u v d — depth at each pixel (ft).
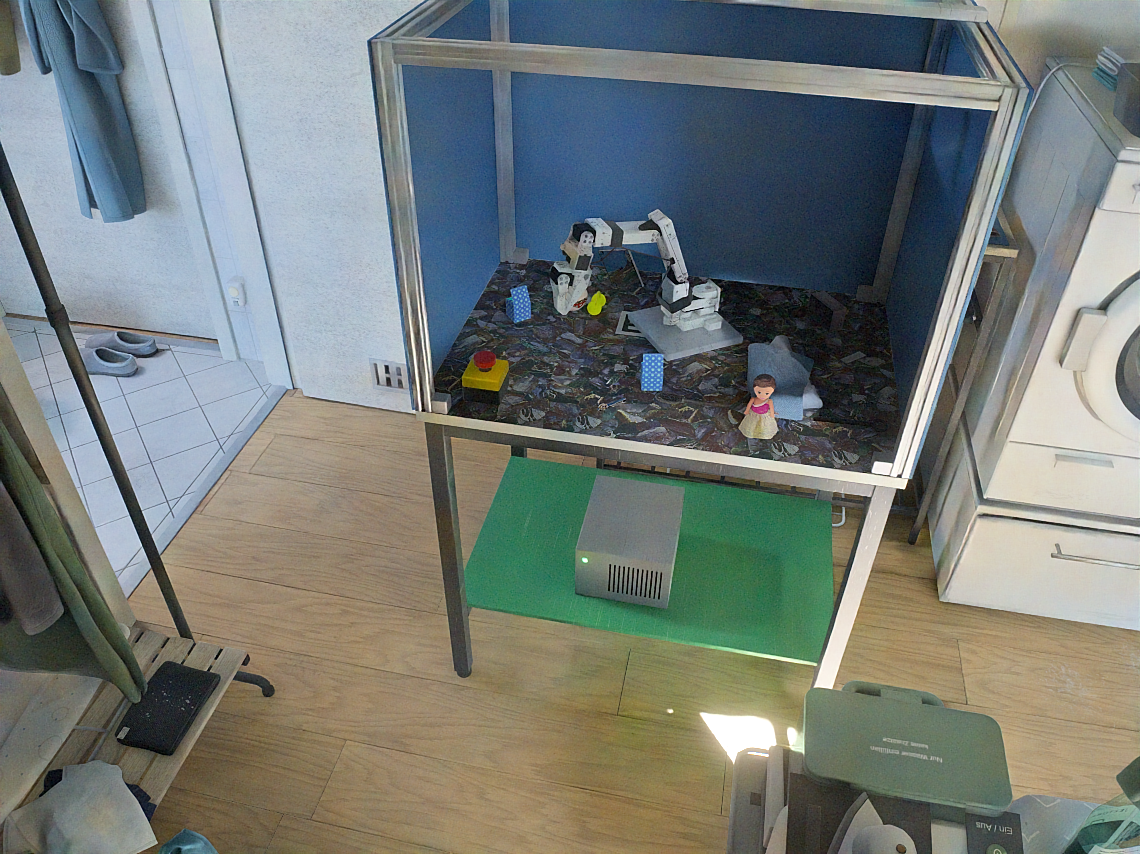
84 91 8.355
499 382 5.171
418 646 7.063
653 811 5.985
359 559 7.794
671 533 6.351
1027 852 2.866
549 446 5.205
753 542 6.936
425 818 5.936
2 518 3.590
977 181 3.741
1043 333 5.817
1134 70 5.270
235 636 7.121
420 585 7.565
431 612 7.337
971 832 2.487
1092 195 5.257
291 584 7.560
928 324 4.771
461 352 5.697
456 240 5.547
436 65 3.934
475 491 8.494
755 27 5.372
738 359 5.650
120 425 9.259
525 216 6.488
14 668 4.901
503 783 6.143
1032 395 6.009
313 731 6.450
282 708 6.599
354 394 9.435
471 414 5.189
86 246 10.072
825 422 5.145
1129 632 7.163
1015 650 7.032
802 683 6.799
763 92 5.598
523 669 6.898
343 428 9.237
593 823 5.917
